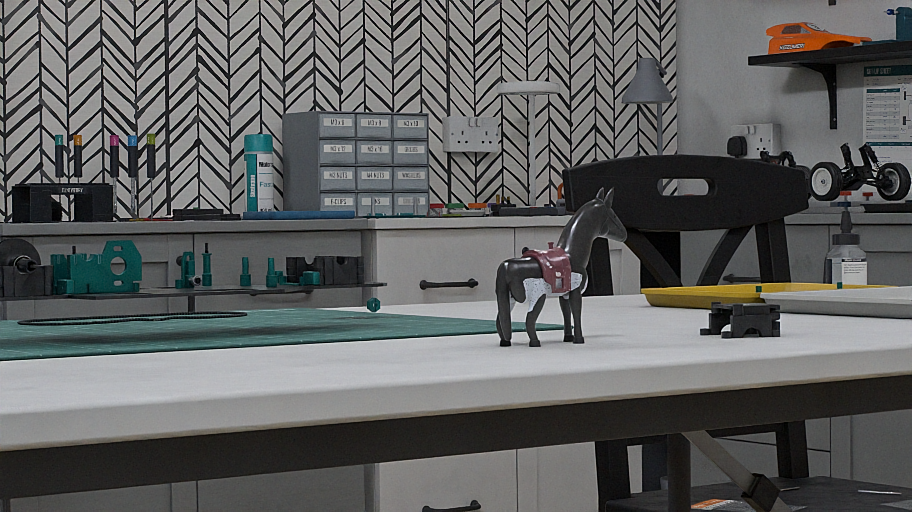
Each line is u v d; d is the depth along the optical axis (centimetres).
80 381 111.7
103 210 391.9
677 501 207.5
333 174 440.0
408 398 110.9
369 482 421.2
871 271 410.7
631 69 514.0
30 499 372.4
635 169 270.7
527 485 441.3
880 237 407.5
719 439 448.0
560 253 137.8
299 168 444.4
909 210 403.0
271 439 113.6
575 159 503.3
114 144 419.7
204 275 154.4
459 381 113.0
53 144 420.1
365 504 422.7
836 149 476.9
